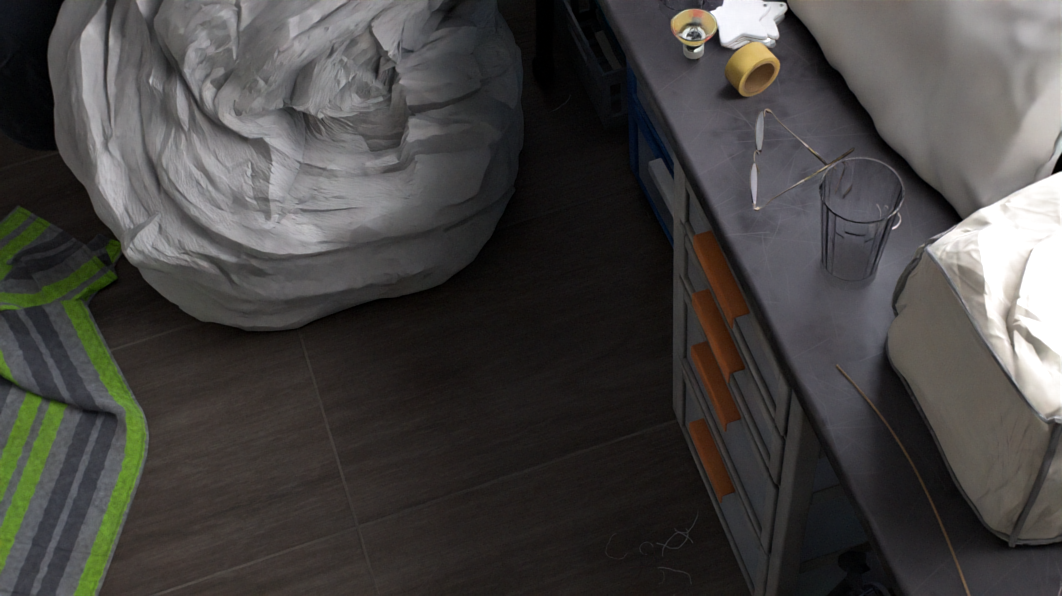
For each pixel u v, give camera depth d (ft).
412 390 7.891
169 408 7.939
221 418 7.884
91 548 7.526
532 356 7.948
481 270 8.261
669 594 7.194
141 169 7.399
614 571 7.276
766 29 5.733
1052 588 4.545
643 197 8.445
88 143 7.515
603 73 8.342
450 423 7.771
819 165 5.445
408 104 7.211
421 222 7.436
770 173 5.441
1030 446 4.199
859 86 5.479
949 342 4.455
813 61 5.705
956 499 4.720
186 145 7.293
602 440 7.656
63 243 8.529
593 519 7.429
